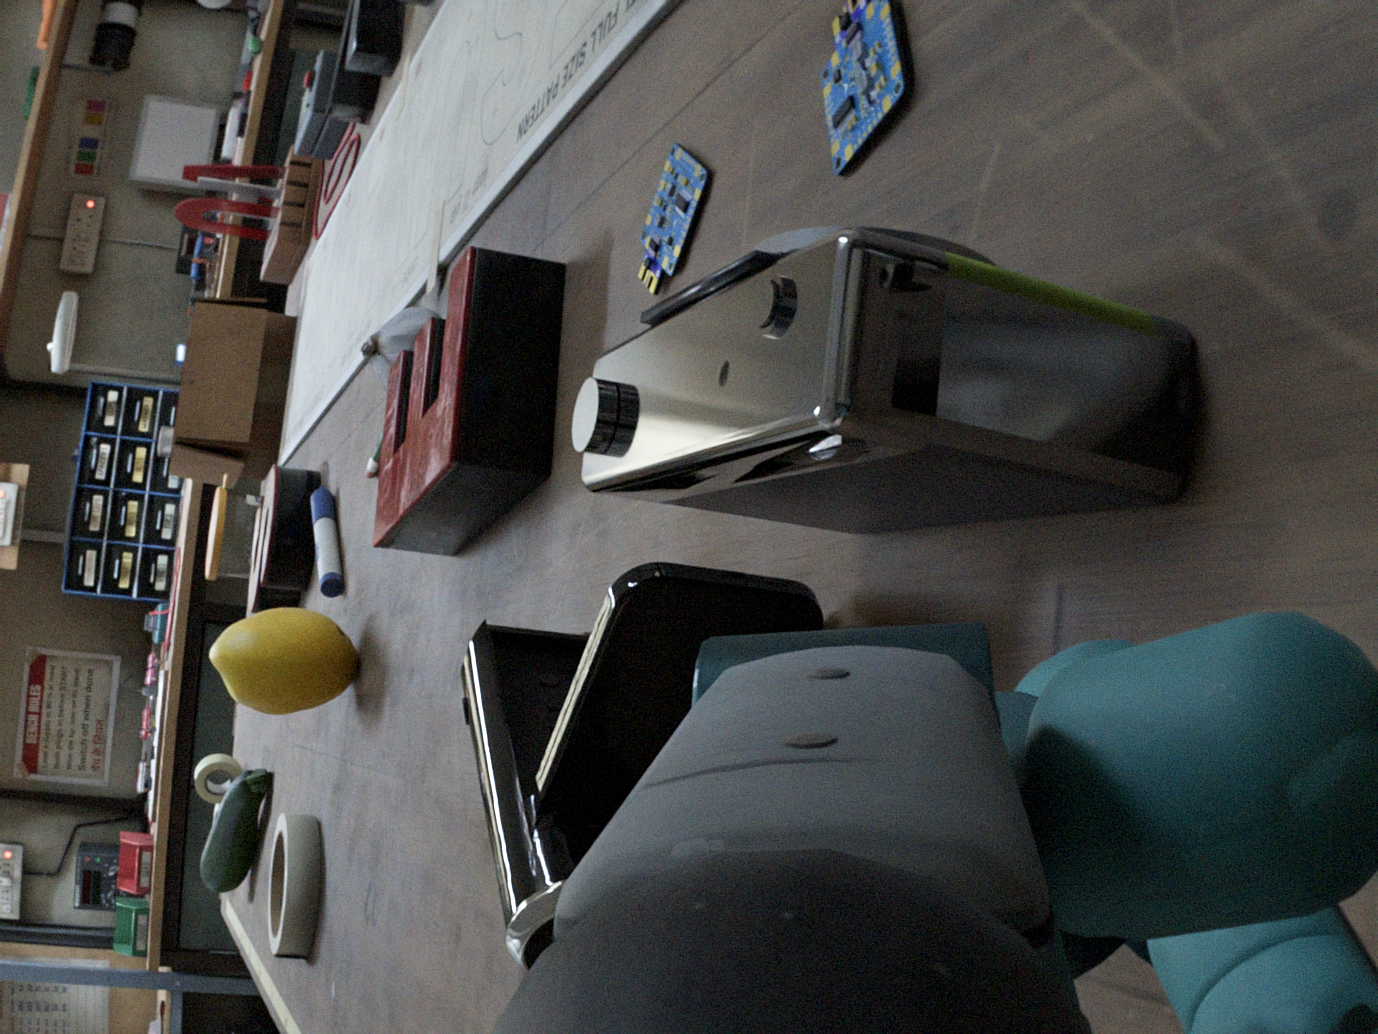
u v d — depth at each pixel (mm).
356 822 849
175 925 2819
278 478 1150
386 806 765
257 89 2783
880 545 297
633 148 476
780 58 364
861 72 312
